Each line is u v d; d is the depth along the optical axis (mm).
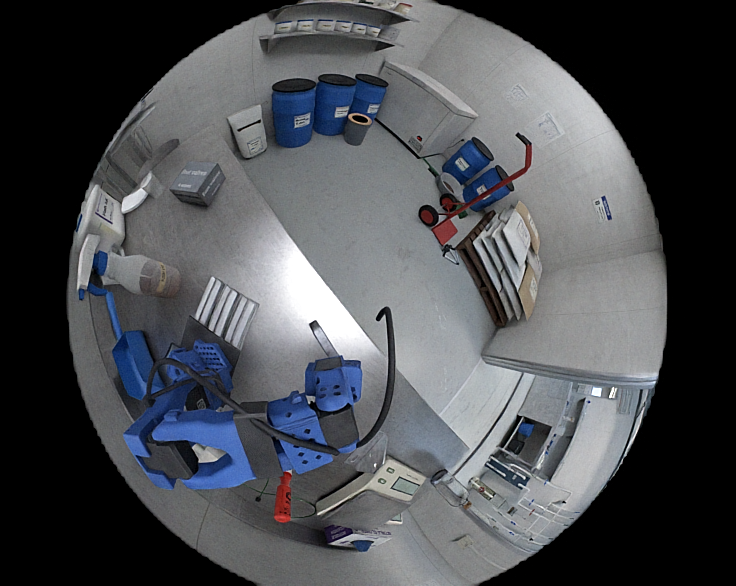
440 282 1532
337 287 1240
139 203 152
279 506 139
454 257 1598
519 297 1367
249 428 64
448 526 401
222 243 269
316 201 1232
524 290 1293
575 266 1154
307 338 316
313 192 1228
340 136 1347
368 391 343
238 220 282
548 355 945
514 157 1101
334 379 121
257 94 574
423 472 373
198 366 176
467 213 1792
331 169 1289
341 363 146
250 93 523
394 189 1470
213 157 251
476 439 1645
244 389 264
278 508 134
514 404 1993
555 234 1238
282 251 311
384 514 247
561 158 630
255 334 284
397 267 1400
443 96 794
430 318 1466
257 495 216
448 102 820
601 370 395
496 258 1359
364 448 322
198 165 194
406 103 1078
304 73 597
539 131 626
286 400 98
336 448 90
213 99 346
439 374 1465
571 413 1288
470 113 920
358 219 1329
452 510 507
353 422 100
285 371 296
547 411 1548
